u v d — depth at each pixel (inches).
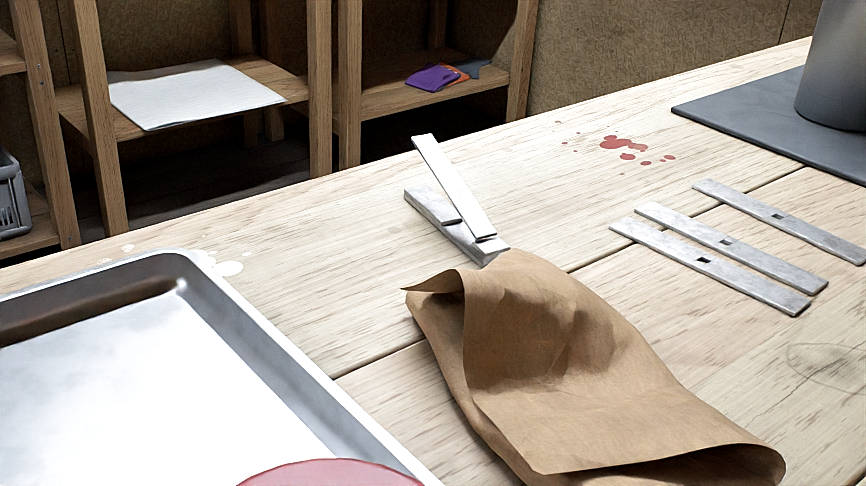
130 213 88.69
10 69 66.68
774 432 12.21
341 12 86.09
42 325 13.15
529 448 10.26
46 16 85.35
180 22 94.58
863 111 21.69
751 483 10.61
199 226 16.45
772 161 20.53
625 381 12.55
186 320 13.54
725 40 85.75
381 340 13.62
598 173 19.44
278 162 101.04
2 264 79.20
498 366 12.35
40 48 67.30
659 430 10.59
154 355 12.74
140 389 12.07
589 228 17.17
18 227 73.90
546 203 18.03
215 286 13.40
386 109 96.30
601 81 99.61
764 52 28.21
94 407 11.71
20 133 88.55
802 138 21.45
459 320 13.17
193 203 91.25
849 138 21.60
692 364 13.49
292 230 16.50
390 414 12.13
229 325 13.28
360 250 15.98
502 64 111.66
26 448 10.99
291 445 11.27
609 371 12.66
